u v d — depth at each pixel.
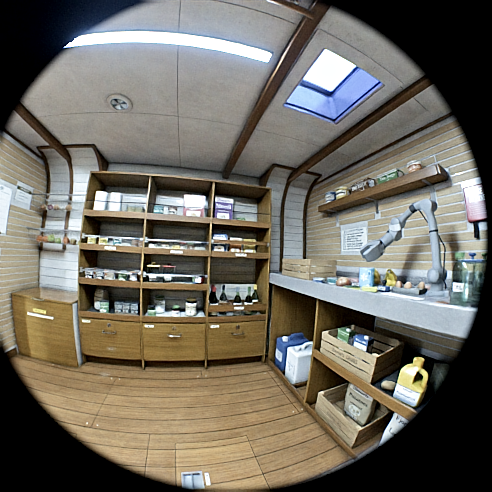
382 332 1.139
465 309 0.321
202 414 0.977
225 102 1.039
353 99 0.948
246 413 1.005
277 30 0.547
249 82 0.871
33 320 1.122
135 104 1.011
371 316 1.220
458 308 0.344
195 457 0.634
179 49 0.655
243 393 1.224
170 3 0.419
